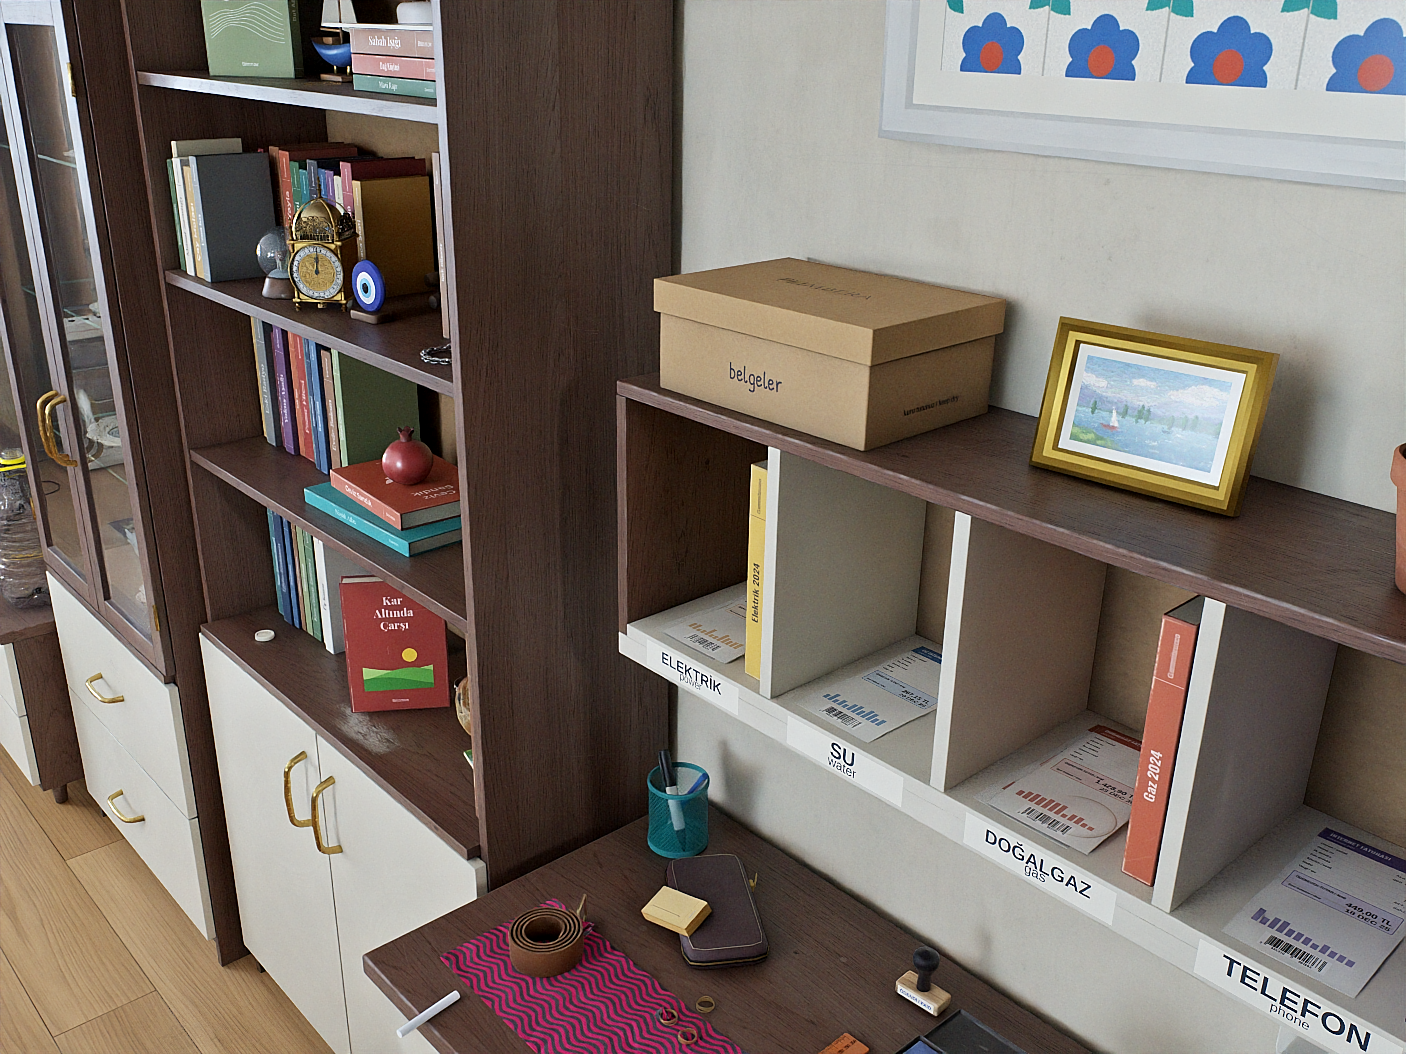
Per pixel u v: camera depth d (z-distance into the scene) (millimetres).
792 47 1397
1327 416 1063
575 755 1737
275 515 2207
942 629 1429
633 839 1737
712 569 1544
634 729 1800
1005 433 1223
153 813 2628
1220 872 1061
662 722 1835
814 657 1346
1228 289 1100
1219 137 1059
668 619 1486
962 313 1200
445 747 1908
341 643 2179
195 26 1982
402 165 1875
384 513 1816
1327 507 1050
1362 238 1010
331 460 2055
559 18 1395
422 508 1797
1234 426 1014
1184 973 1303
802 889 1644
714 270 1358
